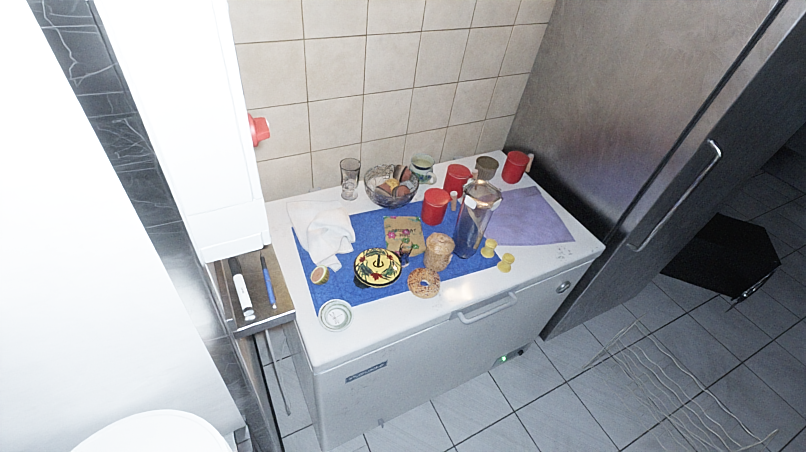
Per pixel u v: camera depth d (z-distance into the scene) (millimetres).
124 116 323
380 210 1383
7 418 506
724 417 1893
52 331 444
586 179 1471
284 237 1250
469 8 1288
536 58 1539
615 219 1403
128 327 494
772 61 943
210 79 380
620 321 2232
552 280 1370
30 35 266
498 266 1247
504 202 1493
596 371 1994
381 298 1123
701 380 2022
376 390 1314
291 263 1179
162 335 533
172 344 556
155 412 614
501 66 1530
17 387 478
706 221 1752
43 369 477
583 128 1427
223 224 508
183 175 435
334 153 1444
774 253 2253
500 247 1323
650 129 1213
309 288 1117
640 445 1758
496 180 1592
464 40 1365
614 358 2059
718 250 2282
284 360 1859
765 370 2106
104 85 302
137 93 344
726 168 1355
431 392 1659
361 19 1149
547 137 1589
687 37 1063
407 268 1209
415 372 1374
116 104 315
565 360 2019
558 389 1904
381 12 1162
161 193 386
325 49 1161
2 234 346
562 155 1544
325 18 1100
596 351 2076
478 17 1327
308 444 1617
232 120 418
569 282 1450
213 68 374
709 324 2286
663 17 1103
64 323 444
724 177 1417
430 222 1326
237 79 394
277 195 1457
